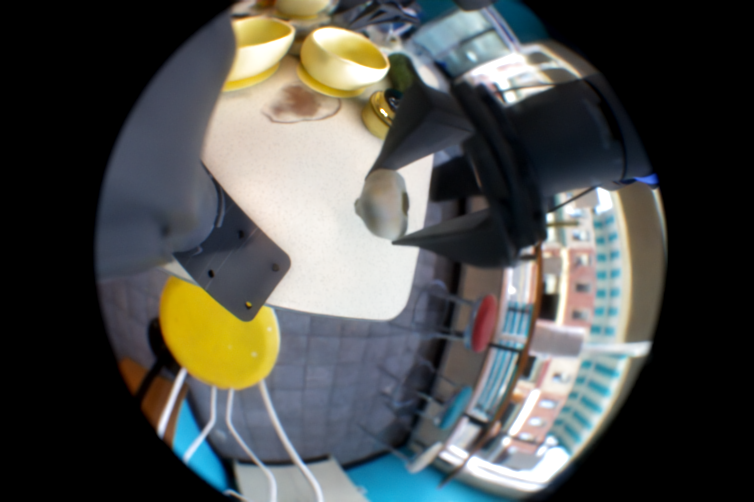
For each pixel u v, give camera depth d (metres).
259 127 0.108
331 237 0.160
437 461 0.850
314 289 0.149
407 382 1.315
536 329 0.701
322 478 0.424
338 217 0.164
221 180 0.094
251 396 0.555
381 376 1.127
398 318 1.229
